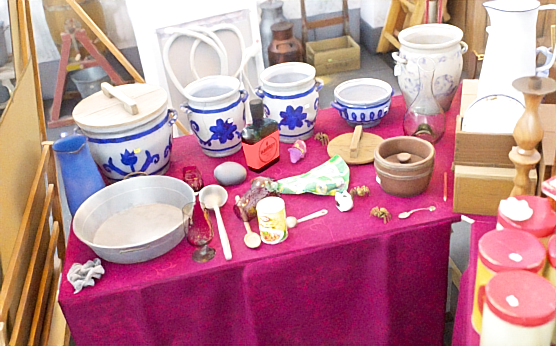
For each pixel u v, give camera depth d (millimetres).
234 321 1693
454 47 1986
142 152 1844
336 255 1601
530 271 1126
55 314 2337
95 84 4249
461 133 1532
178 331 1649
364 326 1770
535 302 1042
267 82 1952
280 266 1569
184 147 2129
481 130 1567
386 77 4289
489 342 1105
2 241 1516
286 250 1576
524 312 1026
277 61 4193
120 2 4410
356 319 1758
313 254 1580
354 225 1632
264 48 4502
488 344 1111
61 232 2363
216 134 1961
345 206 1672
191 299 1592
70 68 4024
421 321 1796
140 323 1582
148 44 3179
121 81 4132
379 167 1697
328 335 1759
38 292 2023
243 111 1991
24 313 1681
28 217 1773
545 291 1062
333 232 1617
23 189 1786
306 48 4569
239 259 1567
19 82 1740
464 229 2749
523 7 1739
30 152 1902
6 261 1558
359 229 1615
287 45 4151
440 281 1721
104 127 1775
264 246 1601
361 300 1722
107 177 1947
